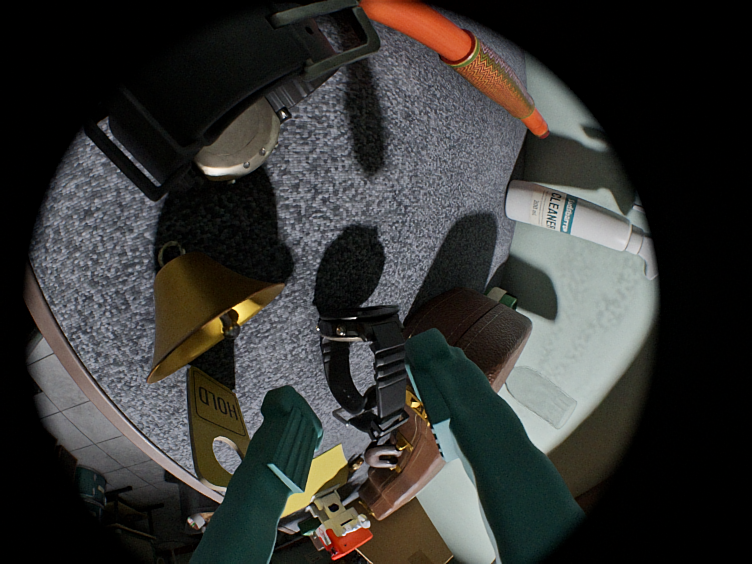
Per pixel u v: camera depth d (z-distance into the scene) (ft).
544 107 0.545
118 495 2.809
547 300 0.940
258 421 0.565
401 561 1.244
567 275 0.802
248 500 0.170
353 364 0.675
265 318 0.442
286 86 0.203
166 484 3.564
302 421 0.290
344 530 0.914
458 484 1.965
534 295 1.005
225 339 0.411
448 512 2.238
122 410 0.324
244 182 0.306
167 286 0.225
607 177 0.453
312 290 0.475
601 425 0.675
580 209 0.512
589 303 0.721
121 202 0.210
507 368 0.558
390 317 0.430
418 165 0.467
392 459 1.184
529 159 0.760
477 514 1.738
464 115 0.459
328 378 0.545
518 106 0.417
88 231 0.192
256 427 0.572
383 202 0.467
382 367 0.380
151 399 0.360
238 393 0.486
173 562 4.544
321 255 0.448
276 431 0.254
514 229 0.982
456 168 0.540
